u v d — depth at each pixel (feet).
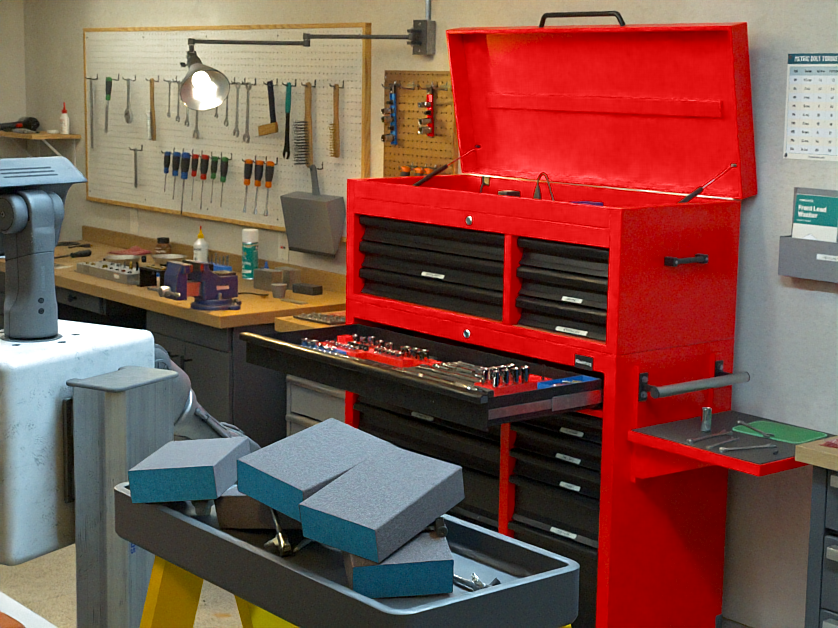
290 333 15.211
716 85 13.835
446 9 16.936
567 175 15.633
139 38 22.076
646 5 14.674
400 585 3.431
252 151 20.044
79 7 23.582
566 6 15.501
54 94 24.490
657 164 14.637
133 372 6.673
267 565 3.509
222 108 20.520
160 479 3.896
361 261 15.730
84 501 6.498
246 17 20.032
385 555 3.402
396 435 15.477
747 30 13.427
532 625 3.400
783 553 13.960
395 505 3.443
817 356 13.484
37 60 24.852
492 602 3.311
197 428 7.890
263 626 4.360
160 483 3.898
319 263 19.228
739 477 14.280
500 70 16.007
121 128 22.718
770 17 13.568
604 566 13.223
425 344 14.891
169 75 21.515
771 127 13.659
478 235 14.225
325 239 18.582
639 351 13.076
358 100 18.182
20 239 6.693
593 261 13.210
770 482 14.004
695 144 14.205
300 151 18.790
